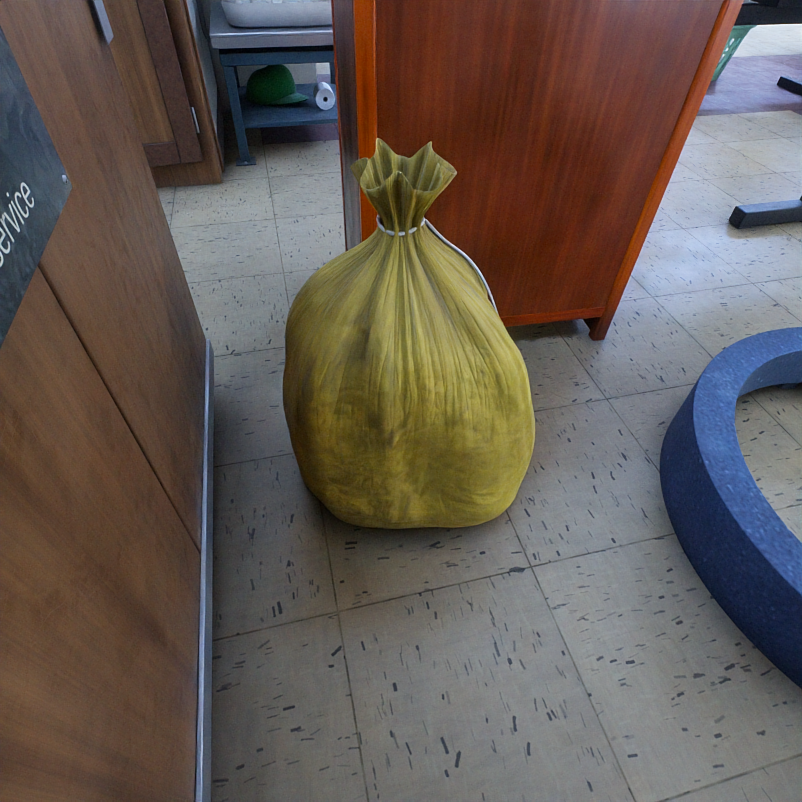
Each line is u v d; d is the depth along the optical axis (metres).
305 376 0.595
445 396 0.601
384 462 0.663
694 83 0.794
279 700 0.657
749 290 1.333
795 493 0.896
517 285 1.020
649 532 0.836
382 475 0.685
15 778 0.239
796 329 0.995
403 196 0.541
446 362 0.585
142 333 0.553
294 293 1.279
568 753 0.624
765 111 2.359
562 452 0.947
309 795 0.590
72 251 0.402
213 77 2.007
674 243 1.494
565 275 1.025
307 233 1.487
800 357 0.969
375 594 0.755
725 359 0.929
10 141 0.324
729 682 0.683
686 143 2.054
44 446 0.313
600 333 1.160
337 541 0.813
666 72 0.777
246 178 1.736
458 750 0.624
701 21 0.735
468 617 0.735
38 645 0.274
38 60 0.396
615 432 0.984
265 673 0.678
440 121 0.767
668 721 0.650
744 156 1.972
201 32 1.790
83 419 0.373
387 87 0.721
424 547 0.809
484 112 0.770
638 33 0.731
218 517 0.838
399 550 0.804
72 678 0.302
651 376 1.096
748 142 2.078
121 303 0.500
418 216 0.572
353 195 0.940
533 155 0.833
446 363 0.585
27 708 0.256
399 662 0.691
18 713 0.249
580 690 0.672
